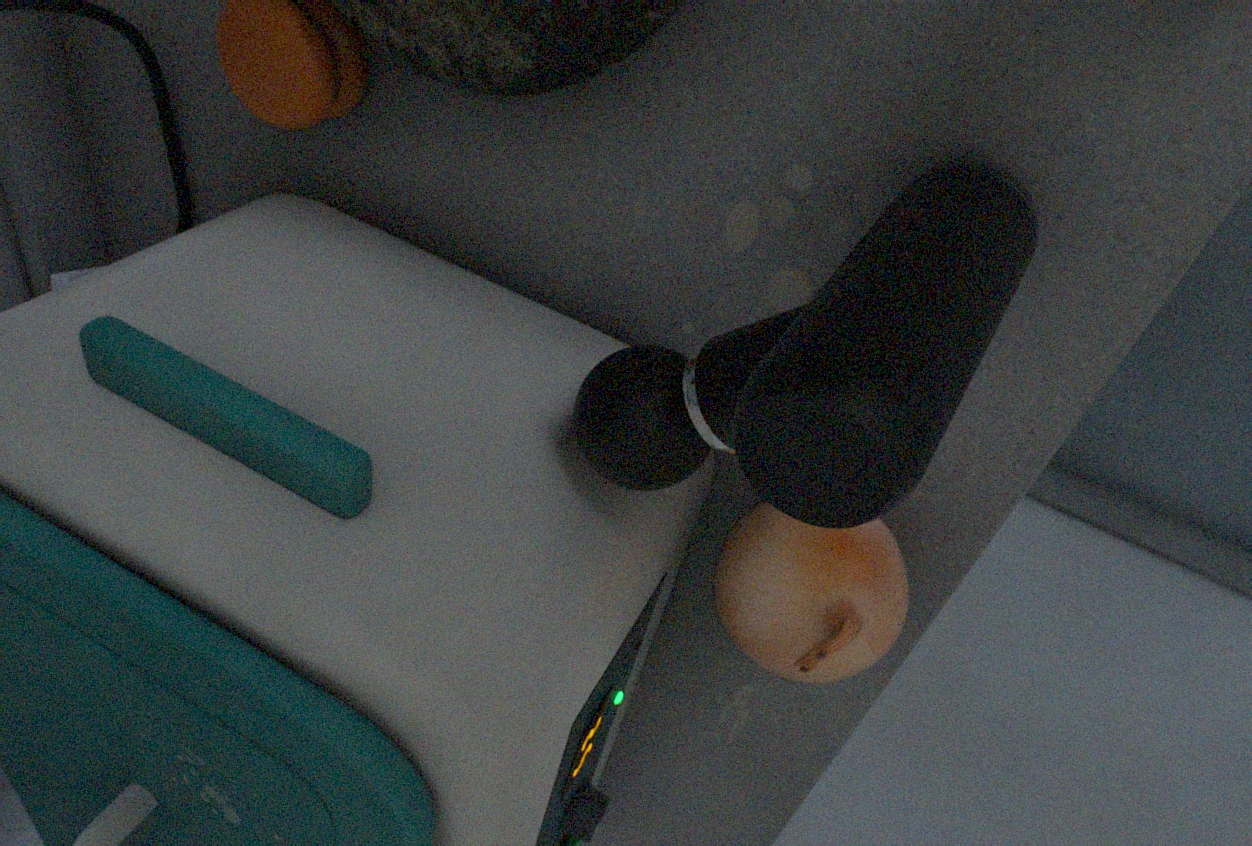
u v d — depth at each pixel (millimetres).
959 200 246
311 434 260
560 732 294
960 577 370
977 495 346
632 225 349
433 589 255
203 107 419
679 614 463
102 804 368
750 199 321
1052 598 1086
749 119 306
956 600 1049
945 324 207
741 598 335
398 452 292
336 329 334
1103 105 257
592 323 385
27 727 354
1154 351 1138
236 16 335
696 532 425
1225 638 1096
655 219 343
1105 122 259
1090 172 268
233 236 366
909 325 200
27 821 668
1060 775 893
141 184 470
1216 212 259
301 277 354
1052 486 1241
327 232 383
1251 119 243
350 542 260
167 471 266
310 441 258
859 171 298
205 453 275
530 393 330
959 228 235
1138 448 1215
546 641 269
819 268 324
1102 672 1011
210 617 257
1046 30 253
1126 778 907
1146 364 1151
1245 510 1196
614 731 501
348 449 259
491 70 294
